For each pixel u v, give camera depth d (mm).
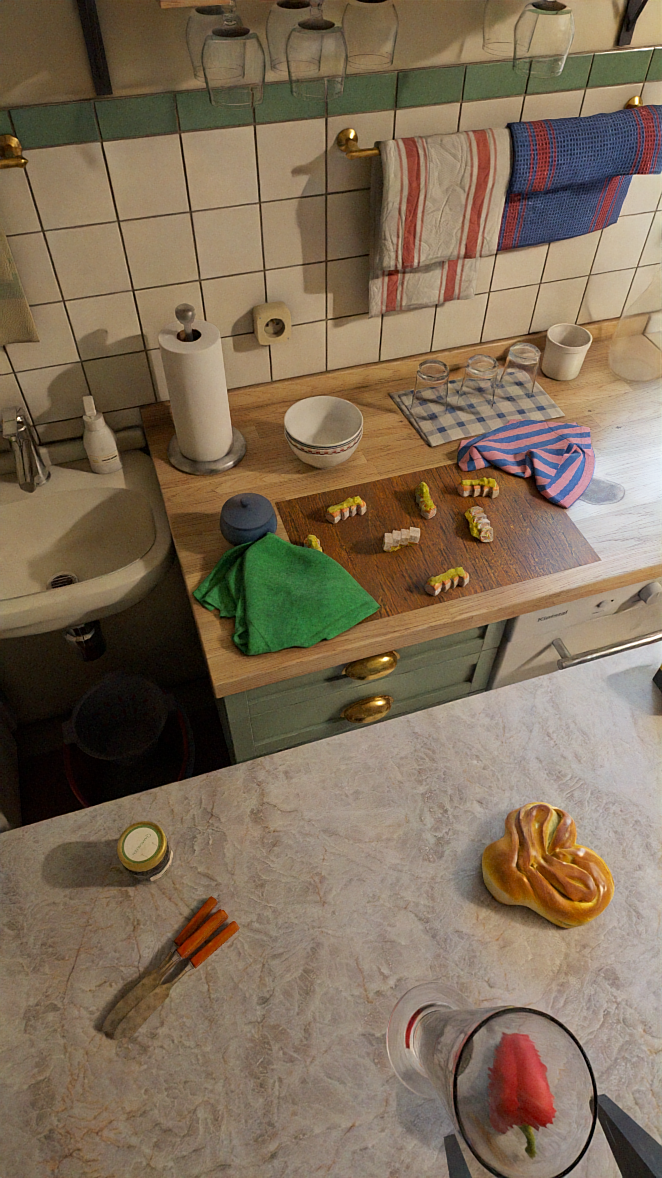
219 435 1312
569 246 1430
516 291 1469
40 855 931
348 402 1336
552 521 1273
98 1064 790
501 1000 834
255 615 1105
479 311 1476
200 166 1114
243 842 944
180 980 842
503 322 1515
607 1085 784
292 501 1296
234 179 1144
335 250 1283
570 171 1206
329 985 841
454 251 1258
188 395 1231
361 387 1512
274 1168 736
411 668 1286
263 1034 810
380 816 968
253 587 1130
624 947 871
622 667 1122
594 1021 822
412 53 1102
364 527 1258
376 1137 753
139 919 884
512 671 1394
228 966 852
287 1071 788
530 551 1227
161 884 910
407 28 1075
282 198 1188
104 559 1410
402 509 1287
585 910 858
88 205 1105
